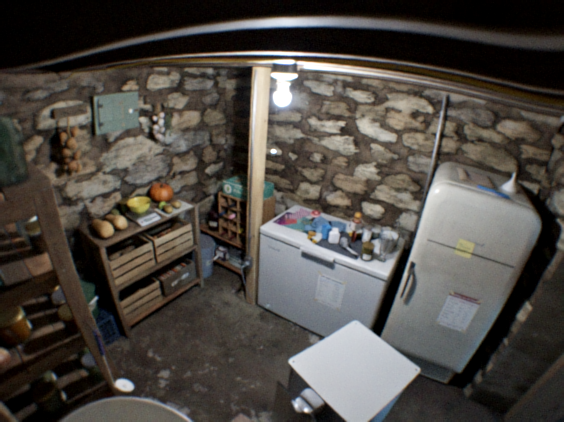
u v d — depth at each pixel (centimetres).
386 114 223.9
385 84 214.6
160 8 35.1
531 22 16.2
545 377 136.3
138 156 232.8
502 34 17.7
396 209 243.6
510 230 131.7
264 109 200.9
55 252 69.5
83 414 35.4
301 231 231.0
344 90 235.3
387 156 232.0
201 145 291.9
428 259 163.6
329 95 242.6
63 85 158.9
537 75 43.4
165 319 239.5
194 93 265.2
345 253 205.8
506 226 132.6
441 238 155.7
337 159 257.9
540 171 167.7
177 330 230.1
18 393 87.8
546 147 162.2
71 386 93.1
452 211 148.0
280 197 305.8
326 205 280.0
